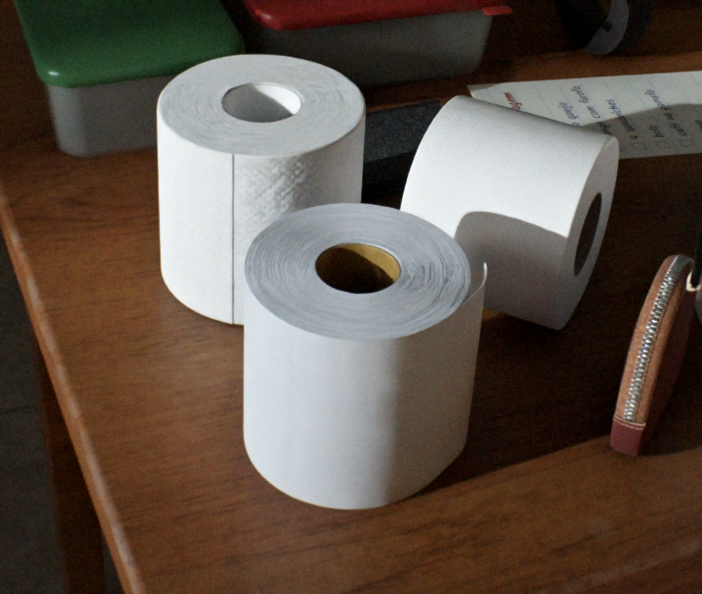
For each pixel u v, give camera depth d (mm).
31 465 1655
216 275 720
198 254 718
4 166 845
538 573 605
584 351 738
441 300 605
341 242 636
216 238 708
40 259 769
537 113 947
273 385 608
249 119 752
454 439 652
